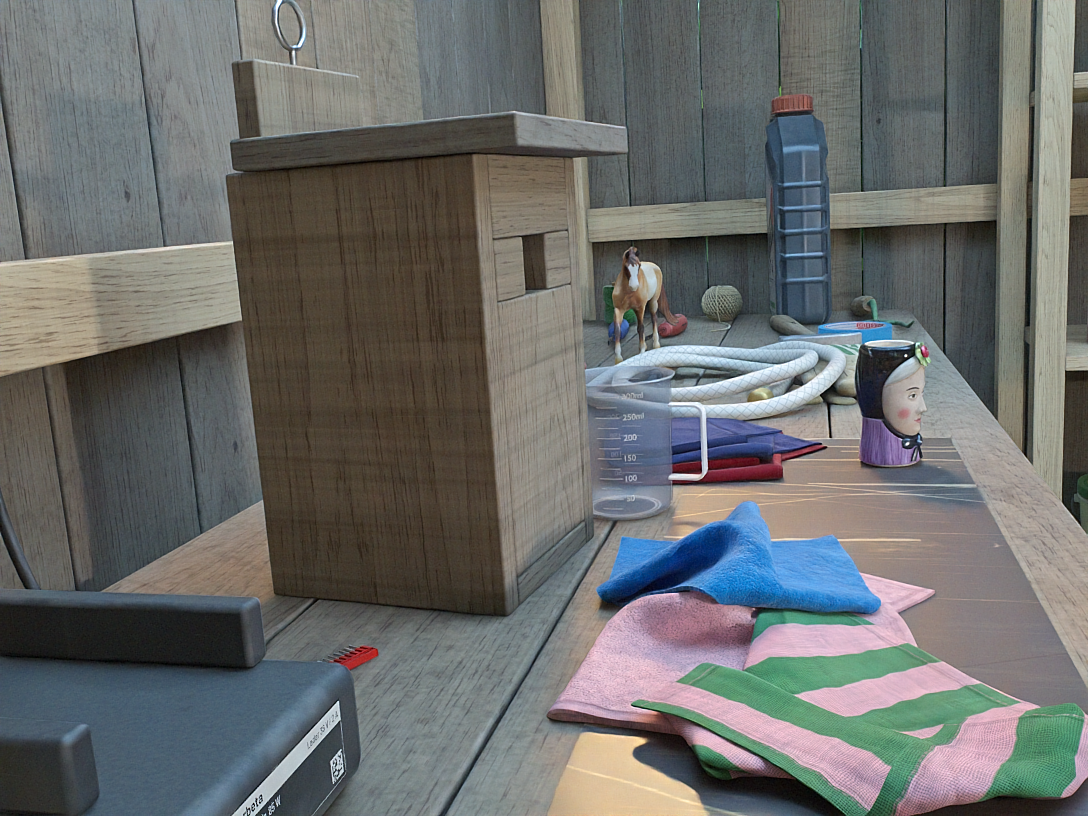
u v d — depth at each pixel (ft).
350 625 1.850
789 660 1.506
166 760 1.087
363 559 1.927
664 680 1.528
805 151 5.319
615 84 6.293
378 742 1.433
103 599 1.334
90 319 2.112
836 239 6.163
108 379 2.341
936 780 1.176
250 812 1.057
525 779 1.316
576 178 6.260
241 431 2.879
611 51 6.262
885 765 1.237
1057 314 4.815
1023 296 5.747
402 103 4.051
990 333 6.061
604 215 6.345
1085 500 5.389
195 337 2.673
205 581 2.128
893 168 6.014
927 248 6.053
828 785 1.210
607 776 1.306
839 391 3.463
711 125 6.207
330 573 1.961
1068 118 4.650
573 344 2.117
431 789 1.307
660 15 6.156
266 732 1.135
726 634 1.626
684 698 1.402
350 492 1.909
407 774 1.346
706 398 3.462
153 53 2.520
